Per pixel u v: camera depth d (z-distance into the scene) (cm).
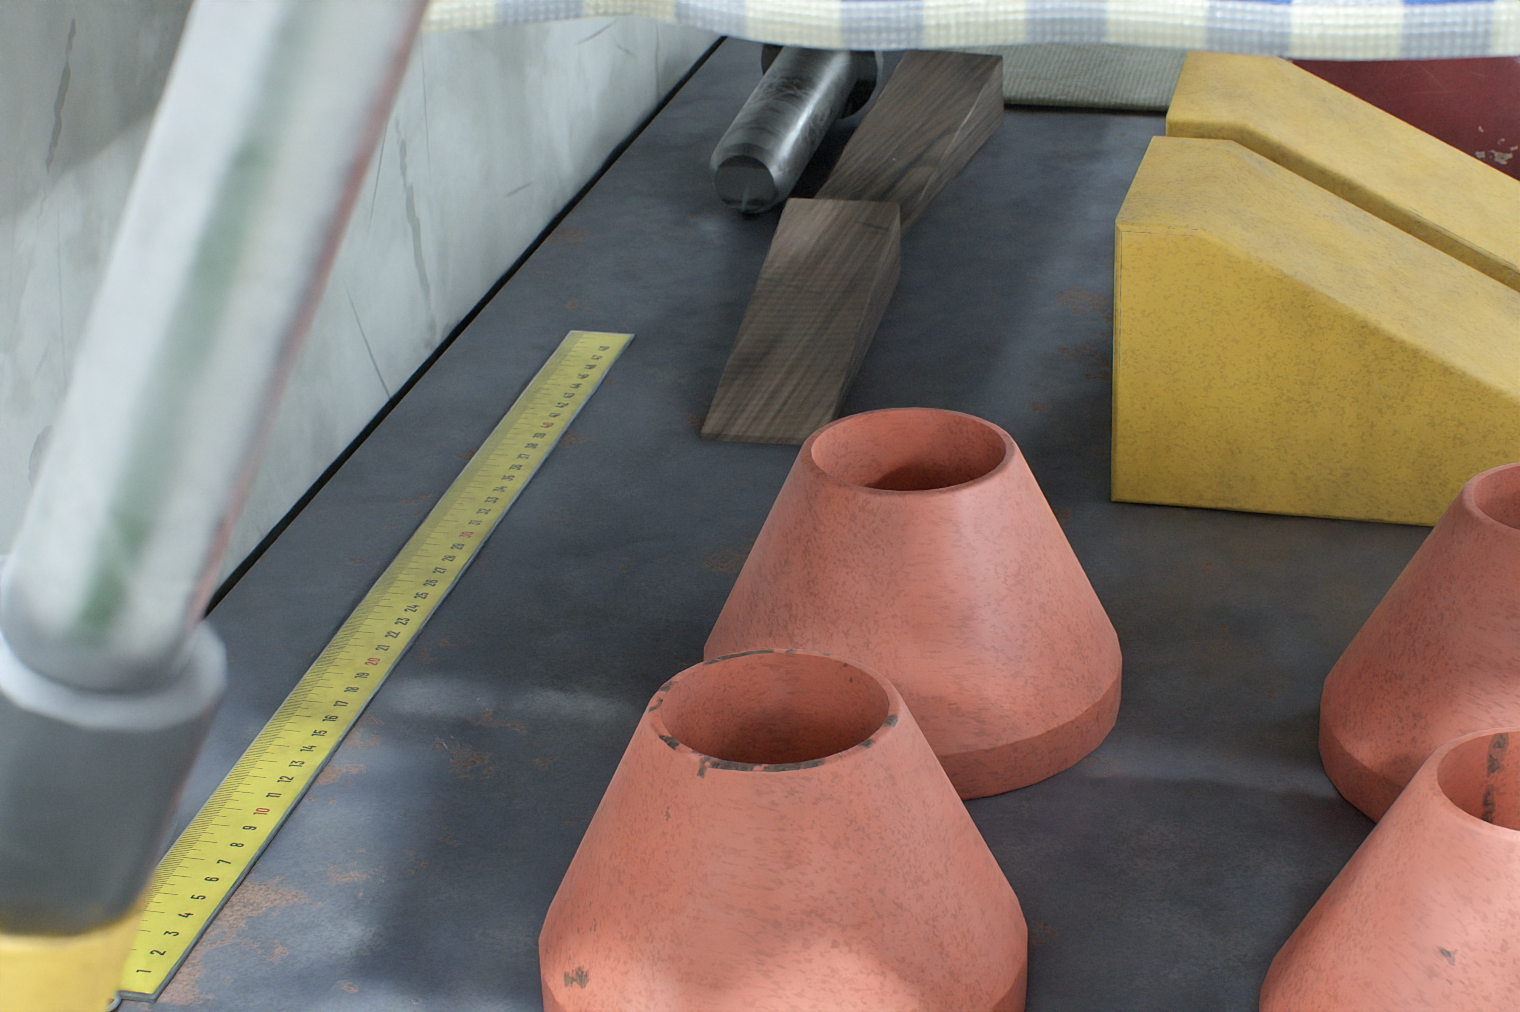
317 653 107.0
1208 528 113.6
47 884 32.6
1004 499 97.0
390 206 126.4
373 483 119.5
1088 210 144.1
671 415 124.4
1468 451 111.3
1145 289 111.8
